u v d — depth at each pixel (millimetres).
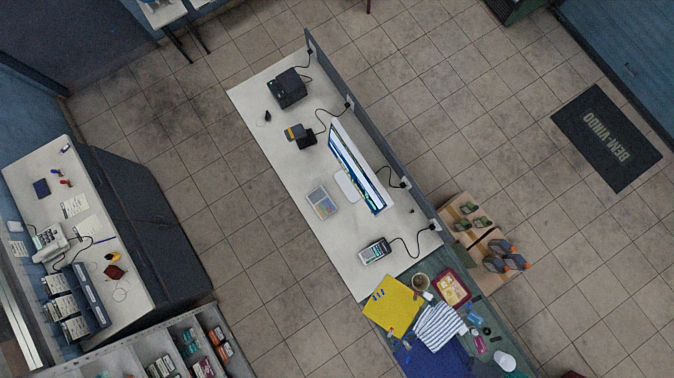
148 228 2126
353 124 1873
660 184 2764
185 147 2811
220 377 2038
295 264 2622
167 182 2750
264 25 3047
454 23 3060
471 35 3035
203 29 3036
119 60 2970
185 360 2057
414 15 3075
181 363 1748
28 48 2990
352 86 2929
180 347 2072
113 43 3004
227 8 3051
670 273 2620
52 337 1567
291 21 3057
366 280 1704
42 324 1560
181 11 2435
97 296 1702
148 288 1793
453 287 1693
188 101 2894
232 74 2948
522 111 2889
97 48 2993
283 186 2747
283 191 2739
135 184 2313
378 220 1766
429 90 2925
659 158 2803
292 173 1815
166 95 2905
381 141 1713
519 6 2738
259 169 2775
